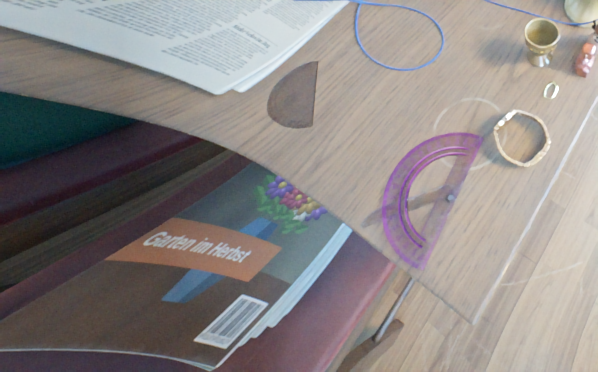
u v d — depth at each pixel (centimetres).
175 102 39.8
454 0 49.4
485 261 32.8
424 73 43.0
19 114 62.6
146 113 39.2
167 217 59.8
